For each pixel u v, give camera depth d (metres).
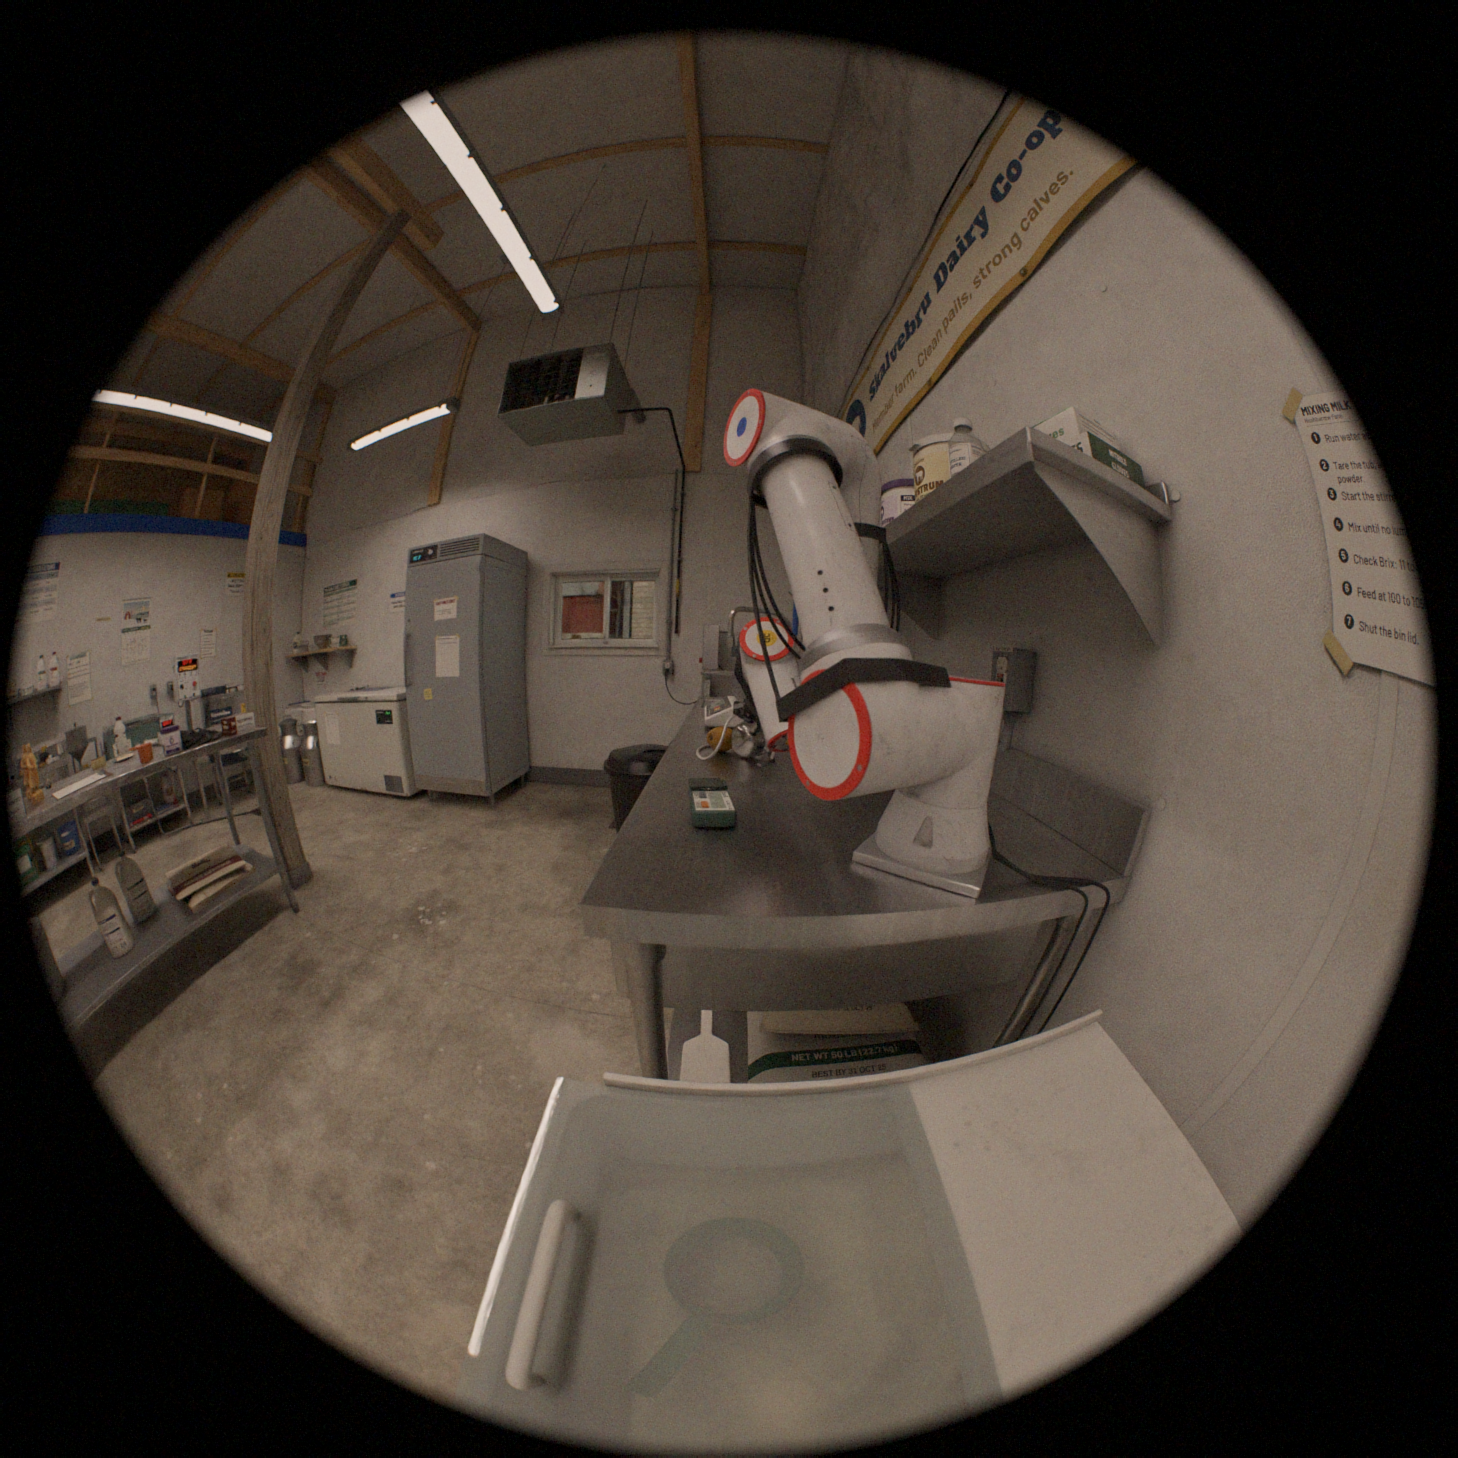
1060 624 0.537
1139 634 0.363
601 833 2.529
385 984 1.022
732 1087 0.287
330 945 1.089
